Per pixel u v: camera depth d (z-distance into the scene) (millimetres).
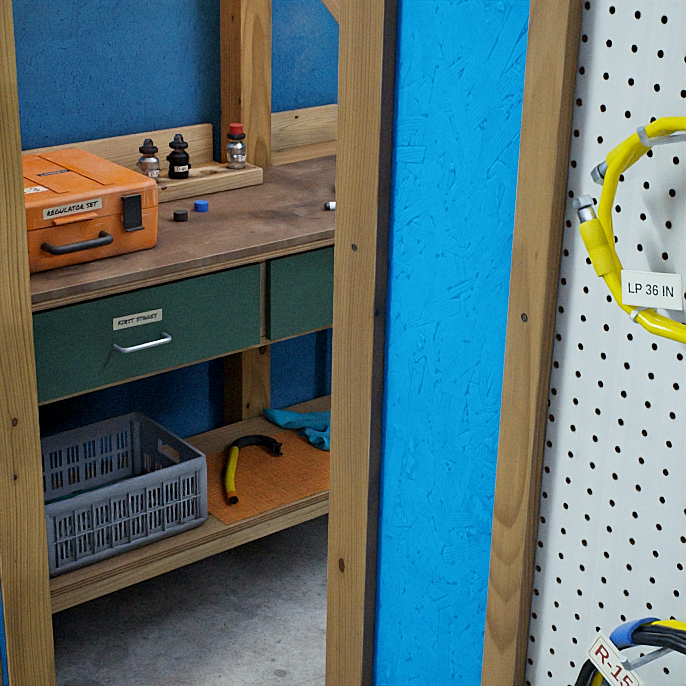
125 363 2780
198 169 3243
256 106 3354
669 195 1077
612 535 1206
